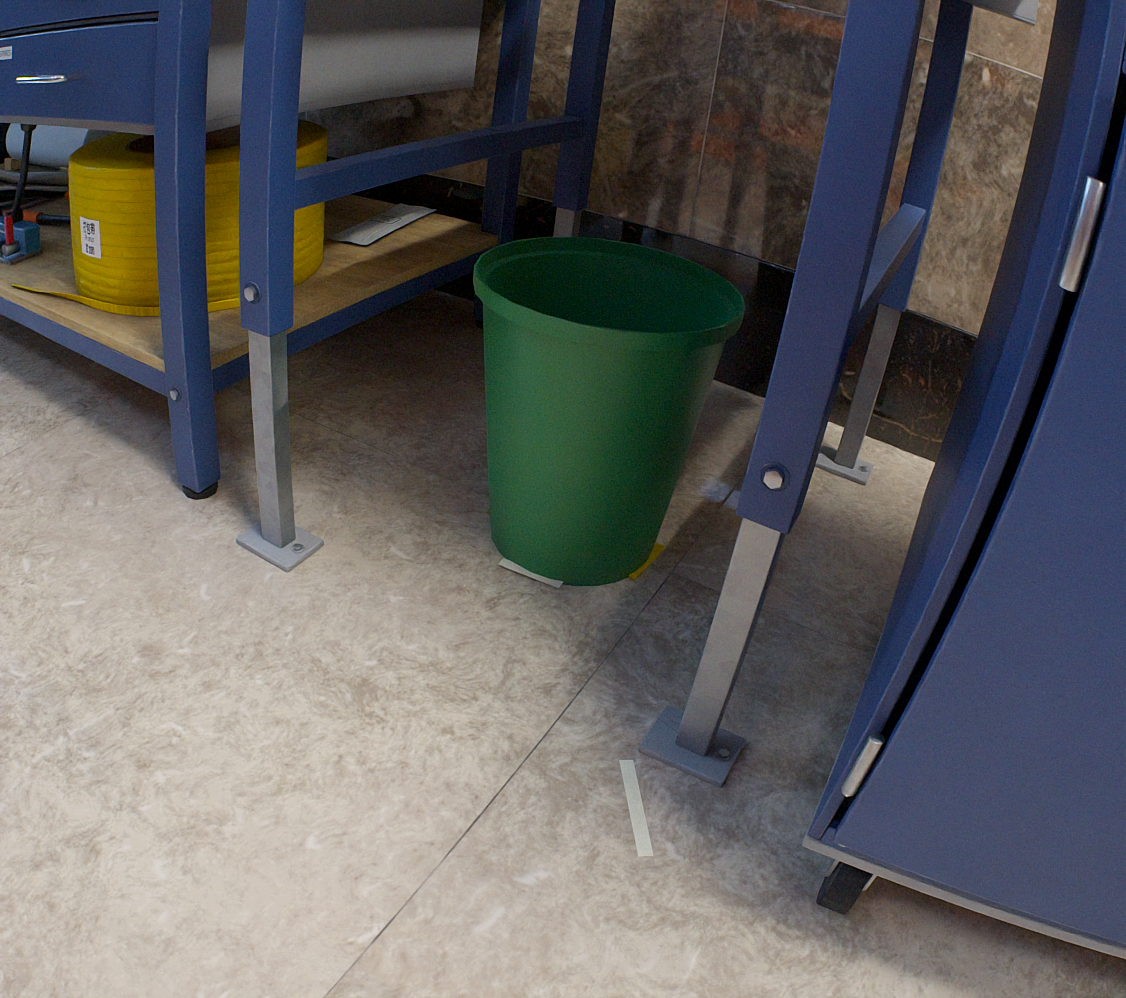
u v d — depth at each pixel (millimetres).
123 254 915
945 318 1137
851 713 786
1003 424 357
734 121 1157
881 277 651
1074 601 357
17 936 462
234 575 843
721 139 1179
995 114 966
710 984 538
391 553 908
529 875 607
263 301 720
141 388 1137
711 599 909
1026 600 371
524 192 1375
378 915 558
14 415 1038
